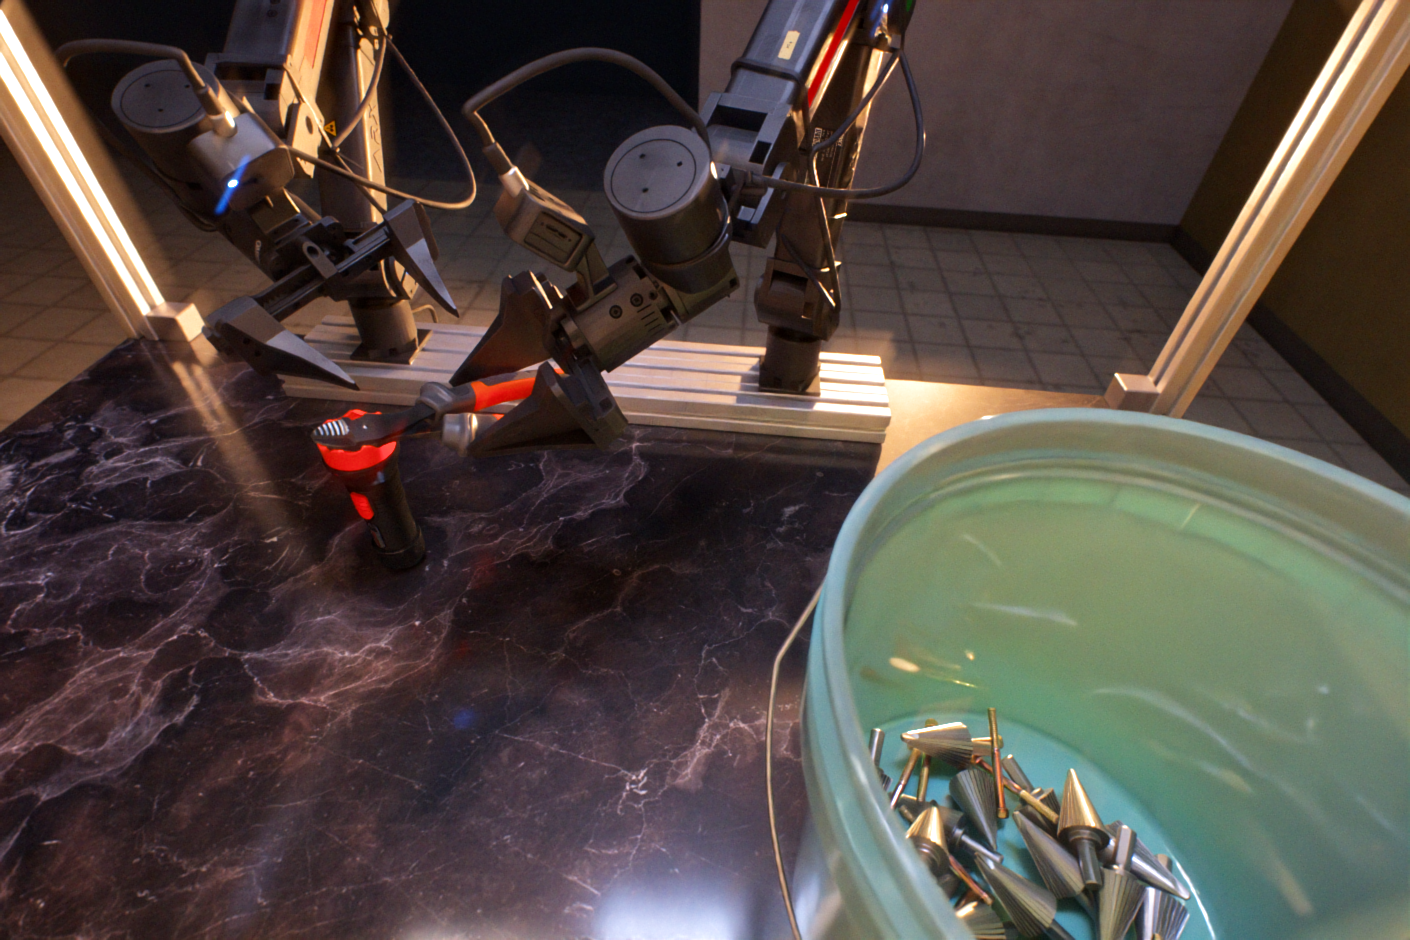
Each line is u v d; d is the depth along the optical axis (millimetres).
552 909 417
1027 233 3140
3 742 478
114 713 497
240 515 645
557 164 3573
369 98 625
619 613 580
